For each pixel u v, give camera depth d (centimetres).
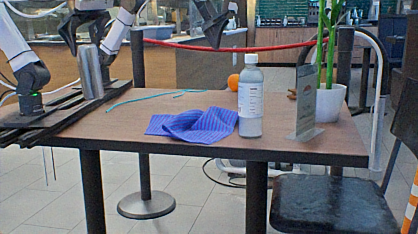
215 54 514.3
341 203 133.5
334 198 137.3
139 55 210.6
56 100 140.3
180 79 374.3
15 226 214.0
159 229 208.4
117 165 300.9
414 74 414.0
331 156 91.0
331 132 106.9
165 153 101.0
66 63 385.6
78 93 158.2
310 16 847.1
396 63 532.0
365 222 121.0
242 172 273.4
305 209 129.8
